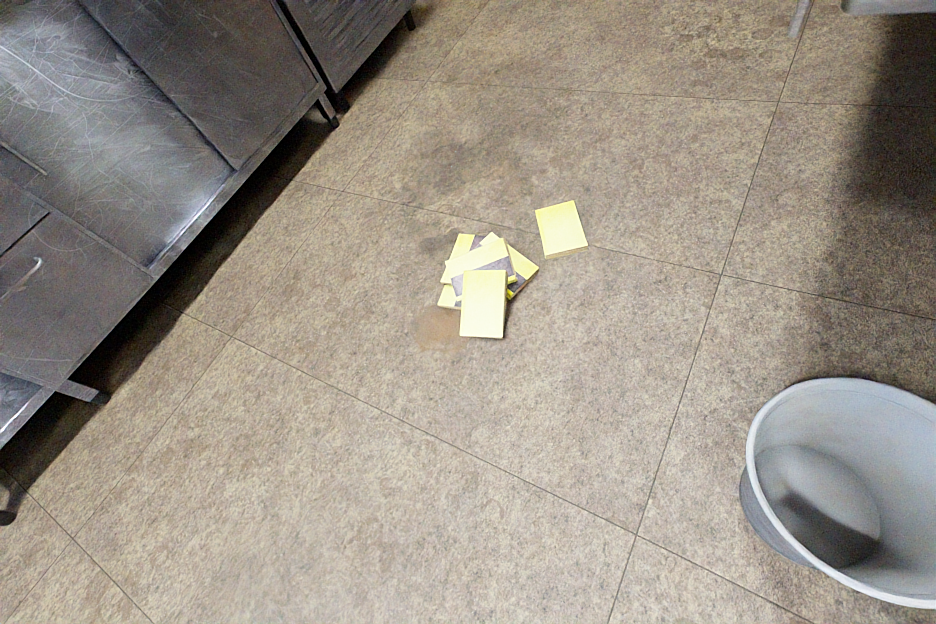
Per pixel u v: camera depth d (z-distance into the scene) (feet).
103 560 3.483
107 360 4.638
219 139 4.413
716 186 3.709
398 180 4.851
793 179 3.546
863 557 2.288
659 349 3.146
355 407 3.570
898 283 2.943
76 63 3.464
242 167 4.672
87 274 3.753
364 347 3.845
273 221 5.081
